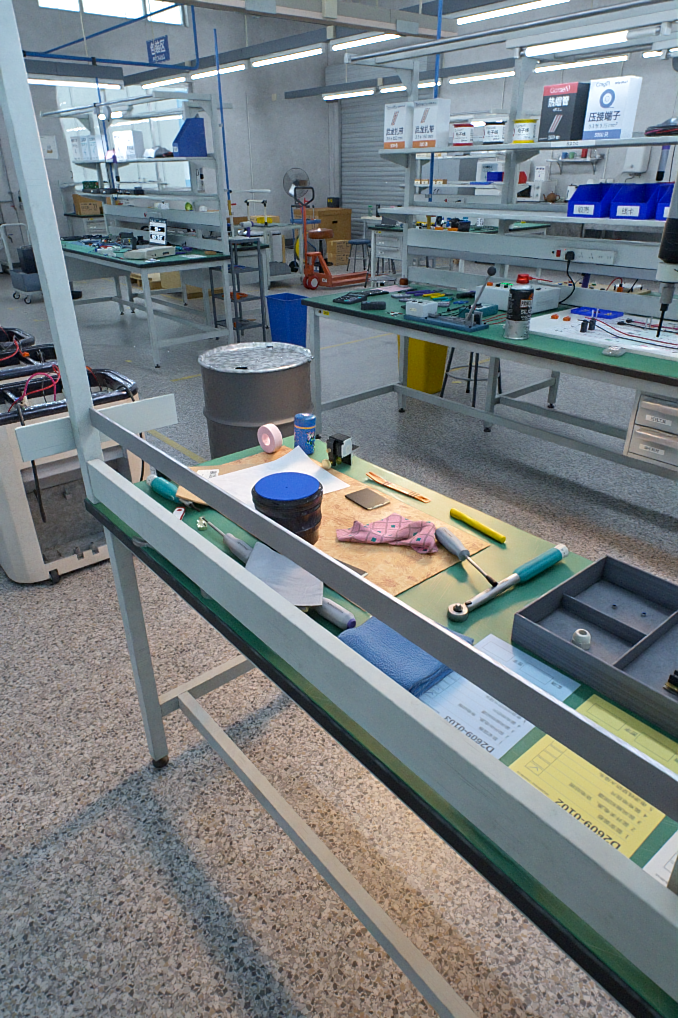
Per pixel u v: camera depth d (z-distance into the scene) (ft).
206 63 25.283
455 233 11.565
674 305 9.181
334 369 17.076
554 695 2.857
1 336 11.222
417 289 12.266
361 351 18.696
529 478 10.981
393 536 3.991
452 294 11.649
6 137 32.022
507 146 9.473
